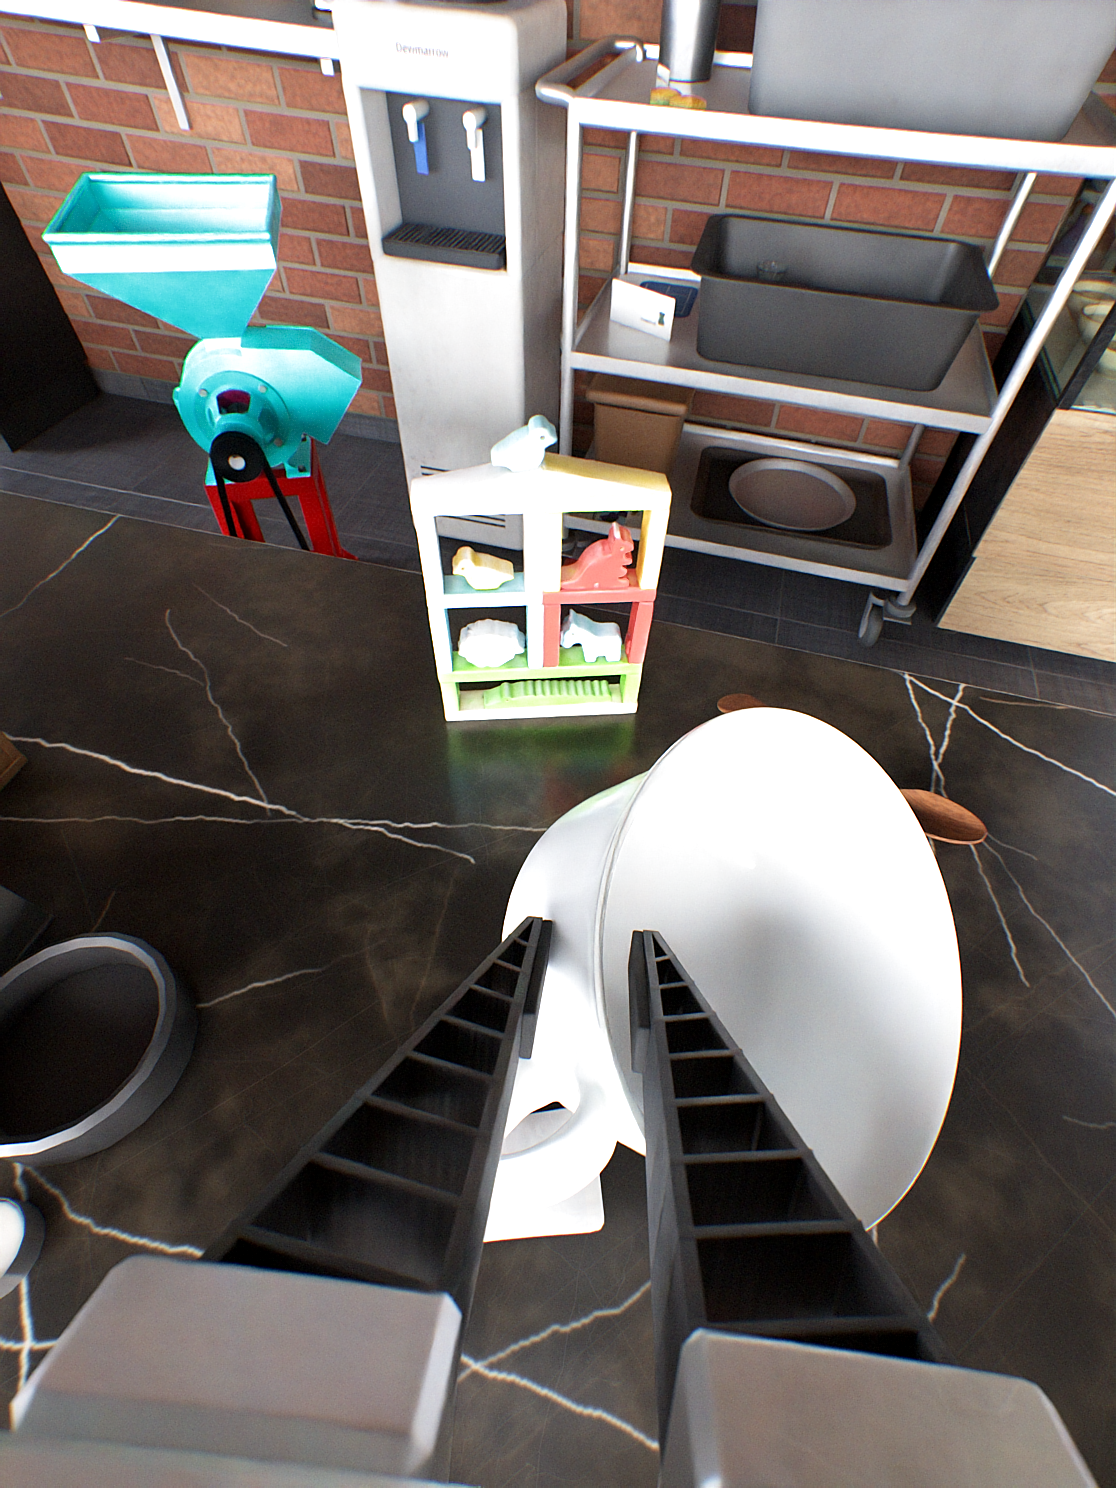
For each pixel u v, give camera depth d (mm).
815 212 1491
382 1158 81
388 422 2123
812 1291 71
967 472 1292
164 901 423
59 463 2031
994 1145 359
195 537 642
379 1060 372
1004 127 1020
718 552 1555
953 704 550
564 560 1837
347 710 521
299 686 534
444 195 1353
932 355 1250
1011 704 552
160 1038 342
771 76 1036
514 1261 321
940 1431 50
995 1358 308
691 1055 97
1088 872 461
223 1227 325
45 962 367
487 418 1566
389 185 1333
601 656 492
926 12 953
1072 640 1610
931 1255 329
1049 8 927
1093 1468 290
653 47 1341
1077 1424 297
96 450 2081
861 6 962
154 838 449
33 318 2029
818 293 1196
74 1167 337
